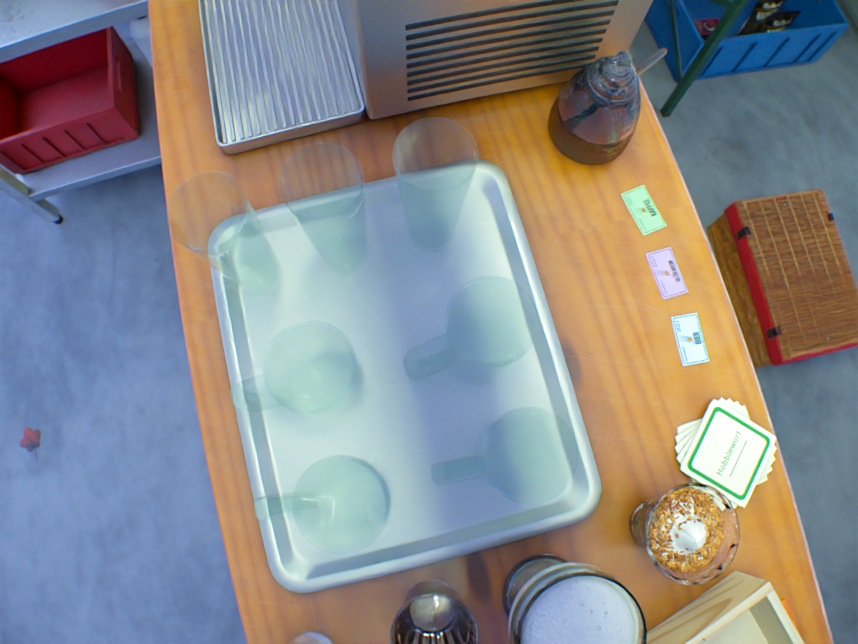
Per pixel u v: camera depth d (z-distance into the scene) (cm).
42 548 148.8
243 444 62.8
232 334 65.8
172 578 147.8
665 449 64.2
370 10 53.0
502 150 72.9
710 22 165.5
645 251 69.8
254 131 73.1
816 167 178.3
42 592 145.8
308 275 68.8
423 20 56.2
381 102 68.4
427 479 63.4
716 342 67.2
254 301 68.0
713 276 69.1
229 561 61.1
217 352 66.7
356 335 67.1
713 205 174.3
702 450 63.2
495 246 69.8
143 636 143.8
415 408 65.2
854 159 179.3
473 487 63.2
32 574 146.9
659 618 59.7
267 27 74.3
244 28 77.2
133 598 146.2
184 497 153.1
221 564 149.0
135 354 162.4
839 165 178.6
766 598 53.9
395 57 60.8
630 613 46.0
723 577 60.7
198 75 75.7
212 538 150.6
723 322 67.8
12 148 142.7
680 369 66.4
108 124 147.2
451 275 68.9
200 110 74.3
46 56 149.2
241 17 74.9
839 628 144.0
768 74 186.8
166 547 149.8
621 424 64.9
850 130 182.1
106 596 146.1
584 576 46.9
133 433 157.0
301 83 72.1
